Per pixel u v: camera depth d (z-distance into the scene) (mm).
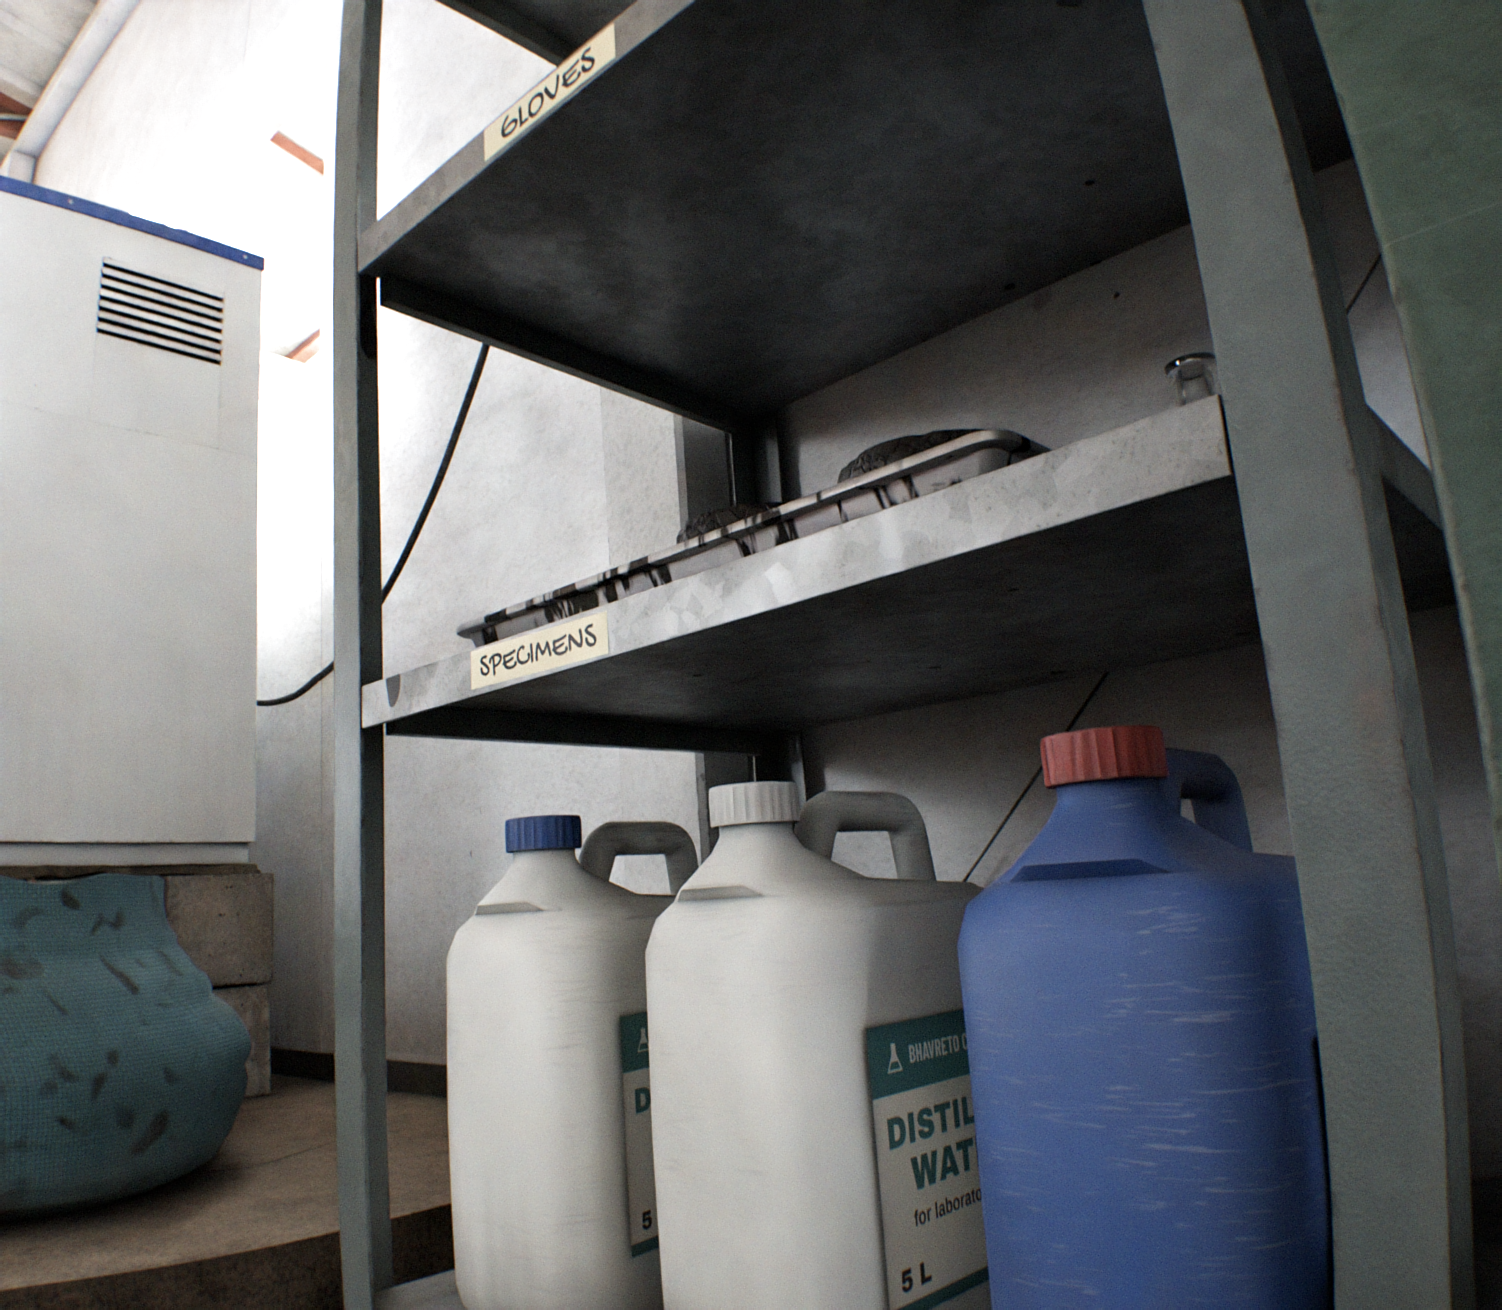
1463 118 204
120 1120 870
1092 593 603
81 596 1457
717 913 543
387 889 1564
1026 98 689
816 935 511
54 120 3422
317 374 1857
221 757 1555
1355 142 220
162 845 1489
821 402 1095
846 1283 481
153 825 1474
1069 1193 403
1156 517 479
